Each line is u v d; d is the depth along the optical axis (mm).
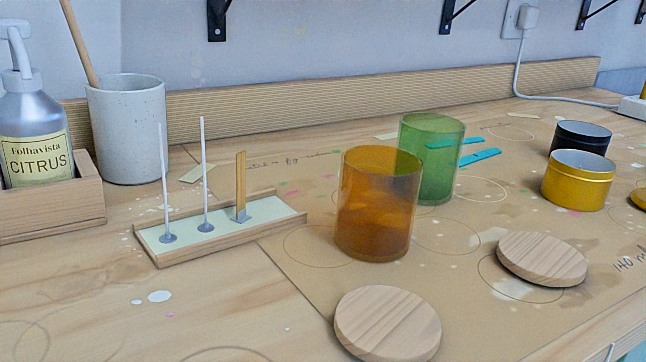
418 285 401
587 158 584
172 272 395
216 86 661
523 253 430
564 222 519
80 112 561
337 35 734
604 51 1163
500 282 413
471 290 400
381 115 822
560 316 378
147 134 509
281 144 671
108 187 521
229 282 389
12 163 407
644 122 904
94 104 489
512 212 532
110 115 488
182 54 619
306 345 332
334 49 741
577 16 1048
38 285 369
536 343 348
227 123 670
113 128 494
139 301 360
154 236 430
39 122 400
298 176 578
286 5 670
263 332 341
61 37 539
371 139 712
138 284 378
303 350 328
